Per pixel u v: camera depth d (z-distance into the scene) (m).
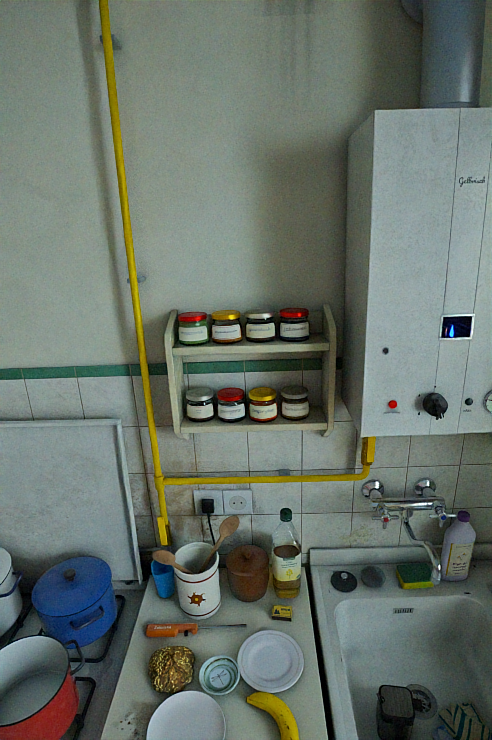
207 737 0.807
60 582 1.049
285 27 0.827
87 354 1.074
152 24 0.831
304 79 0.858
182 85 0.868
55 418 1.130
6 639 1.087
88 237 0.978
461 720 0.930
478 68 0.711
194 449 1.148
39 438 1.109
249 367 1.061
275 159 0.912
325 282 0.997
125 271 1.002
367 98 0.866
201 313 0.967
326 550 1.236
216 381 1.081
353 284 0.893
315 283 0.999
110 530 1.177
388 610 1.141
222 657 0.963
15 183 0.942
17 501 1.163
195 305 1.025
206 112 0.885
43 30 0.838
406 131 0.684
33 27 0.836
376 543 1.237
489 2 0.797
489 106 0.861
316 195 0.934
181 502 1.207
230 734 0.817
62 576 1.069
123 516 1.163
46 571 1.105
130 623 1.134
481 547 1.217
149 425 1.070
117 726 0.837
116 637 1.092
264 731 0.820
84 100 0.882
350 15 0.816
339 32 0.827
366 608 1.141
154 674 0.919
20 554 1.211
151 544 1.261
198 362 1.065
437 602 1.130
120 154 0.865
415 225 0.733
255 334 0.943
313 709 0.858
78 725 0.863
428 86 0.743
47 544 1.198
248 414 1.057
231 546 1.254
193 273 0.999
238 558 1.143
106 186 0.940
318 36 0.831
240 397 1.003
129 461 1.167
